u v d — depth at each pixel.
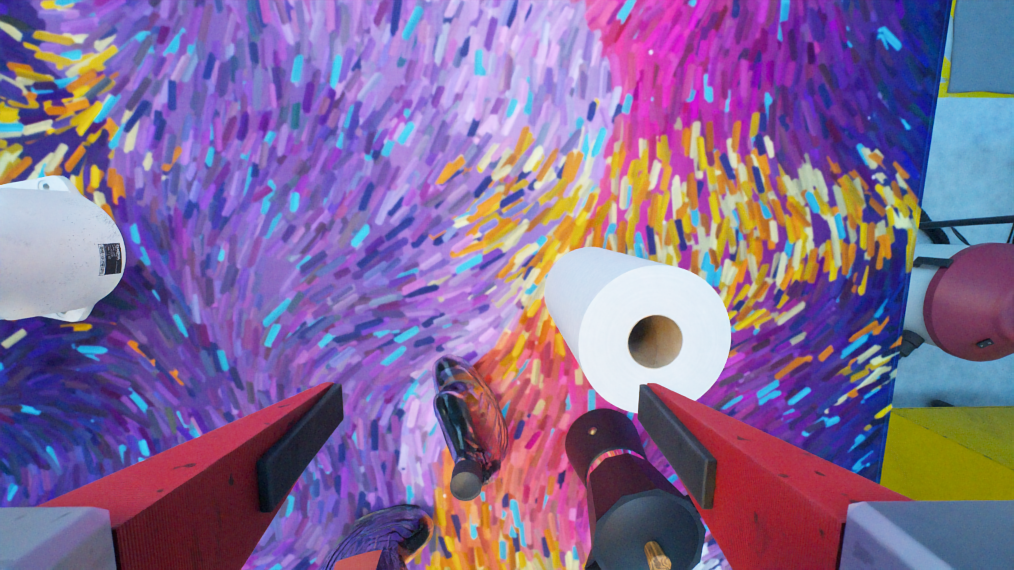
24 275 0.431
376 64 0.505
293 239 0.532
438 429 0.574
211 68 0.501
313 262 0.537
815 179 0.540
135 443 0.565
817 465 0.056
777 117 0.527
